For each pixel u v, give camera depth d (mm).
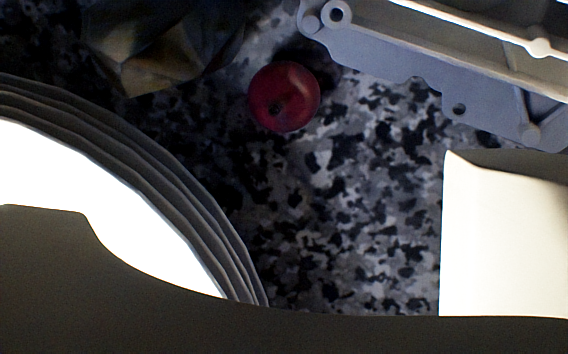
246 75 322
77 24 326
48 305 85
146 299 84
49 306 84
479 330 77
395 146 322
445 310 161
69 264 95
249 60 320
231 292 300
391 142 322
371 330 78
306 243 340
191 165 337
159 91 329
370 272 340
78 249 100
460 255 146
